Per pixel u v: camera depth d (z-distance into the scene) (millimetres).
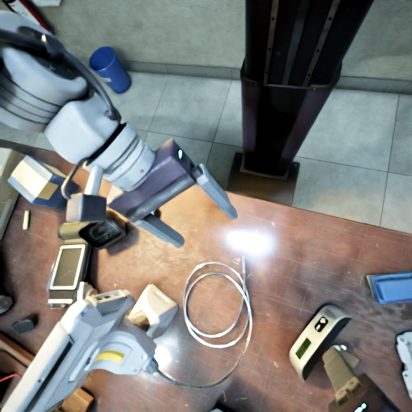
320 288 395
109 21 1432
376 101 1342
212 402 389
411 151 1231
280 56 446
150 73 1802
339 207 1243
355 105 1364
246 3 375
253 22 394
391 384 343
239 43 1314
